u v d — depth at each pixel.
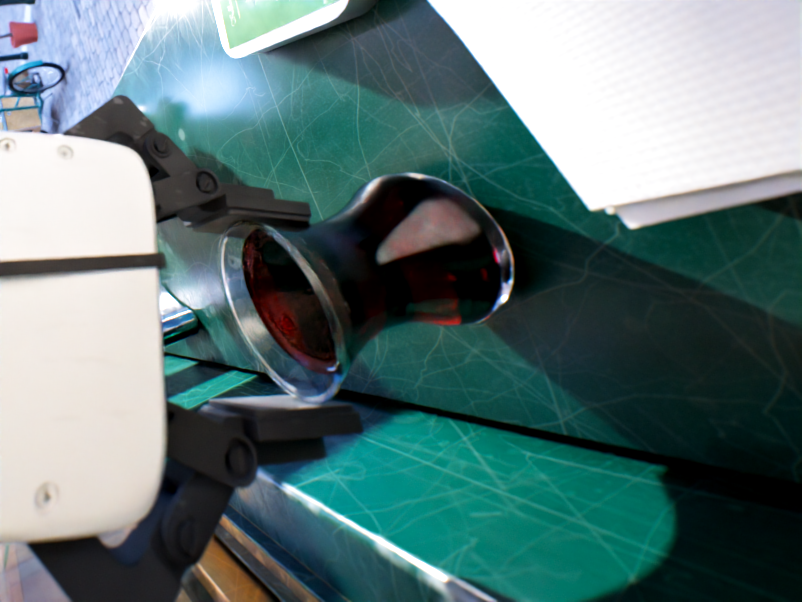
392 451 0.179
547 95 0.116
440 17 0.164
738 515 0.107
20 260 0.107
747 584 0.092
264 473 0.195
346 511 0.153
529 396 0.157
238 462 0.116
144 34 0.416
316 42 0.222
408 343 0.201
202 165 0.353
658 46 0.096
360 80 0.202
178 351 0.469
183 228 0.406
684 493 0.117
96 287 0.115
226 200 0.151
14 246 0.111
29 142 0.130
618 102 0.103
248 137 0.289
